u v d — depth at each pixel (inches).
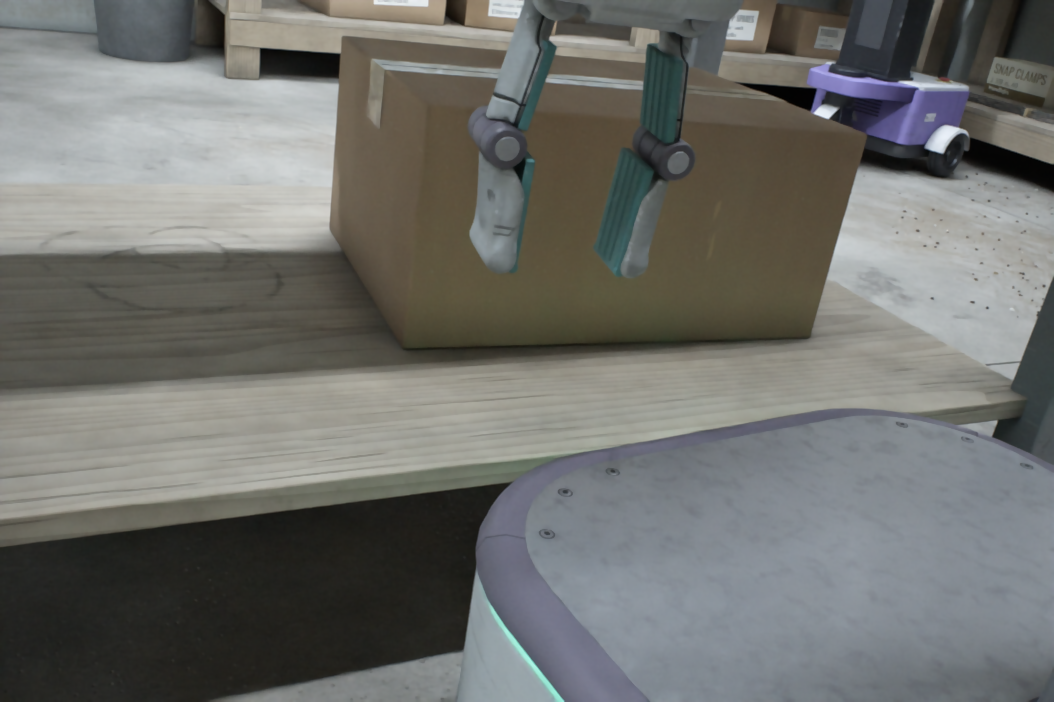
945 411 34.01
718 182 33.54
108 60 109.12
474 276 31.79
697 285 35.09
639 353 34.53
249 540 36.10
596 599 19.20
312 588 34.19
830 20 145.84
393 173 32.38
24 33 116.32
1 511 21.76
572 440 28.24
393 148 32.30
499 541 20.63
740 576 20.55
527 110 13.32
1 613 31.05
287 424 26.84
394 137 32.15
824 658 18.56
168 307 32.54
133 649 30.46
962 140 114.00
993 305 73.84
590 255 32.99
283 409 27.54
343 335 32.47
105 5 108.92
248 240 39.25
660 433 29.38
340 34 112.10
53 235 36.84
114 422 25.71
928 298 73.17
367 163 35.45
